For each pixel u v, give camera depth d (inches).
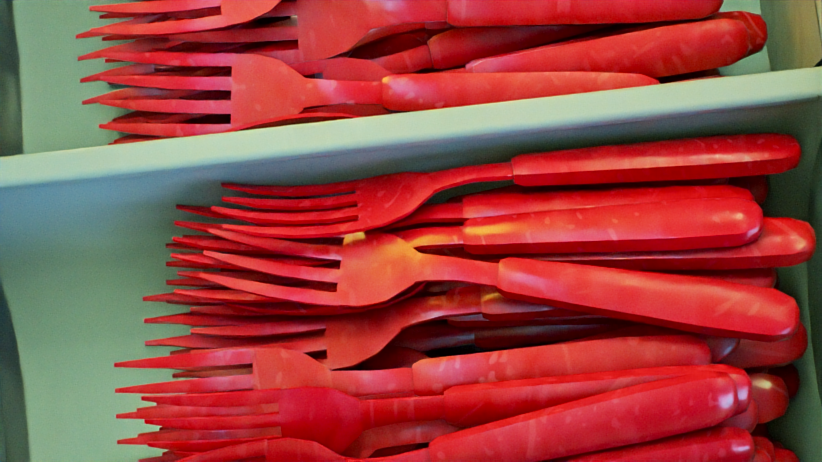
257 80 28.41
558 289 26.48
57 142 30.93
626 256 26.82
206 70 28.87
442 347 28.16
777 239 26.67
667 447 25.70
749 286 26.53
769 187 28.98
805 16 28.19
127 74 29.66
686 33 28.61
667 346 26.58
